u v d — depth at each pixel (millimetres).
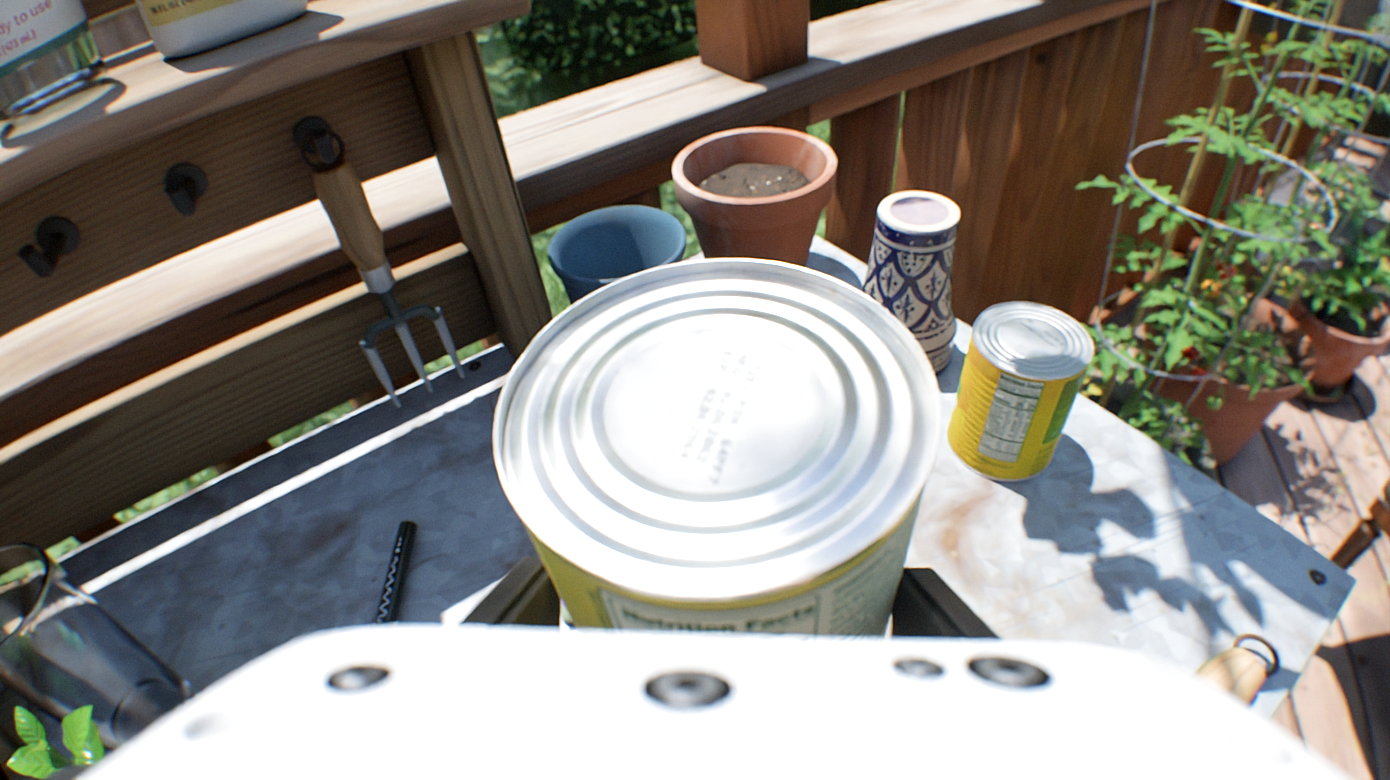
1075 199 1330
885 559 107
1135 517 449
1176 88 1420
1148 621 395
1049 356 426
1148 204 1608
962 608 112
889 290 519
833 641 69
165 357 499
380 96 454
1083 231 1484
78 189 371
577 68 4756
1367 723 1050
